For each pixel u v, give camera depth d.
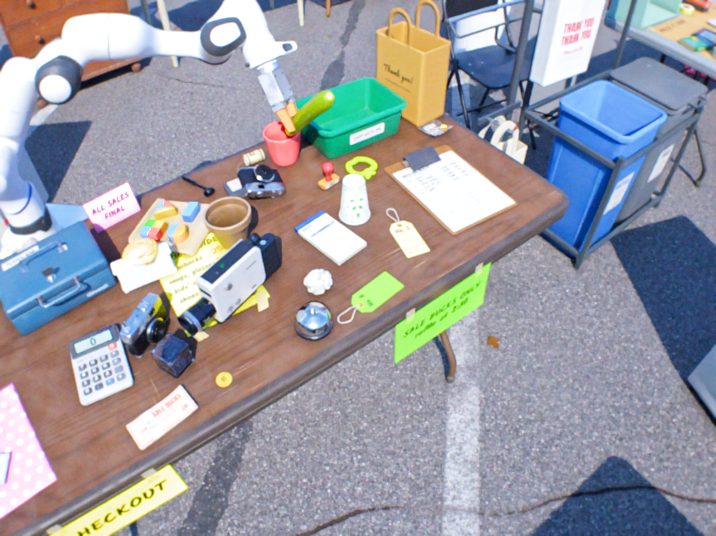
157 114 3.103
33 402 0.986
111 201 1.319
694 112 2.066
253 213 1.359
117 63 3.351
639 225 2.371
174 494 1.008
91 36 1.088
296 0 4.339
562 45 1.599
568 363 1.877
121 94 3.300
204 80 3.377
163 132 2.962
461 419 1.741
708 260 2.211
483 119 1.729
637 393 1.779
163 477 0.951
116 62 3.344
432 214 1.339
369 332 1.105
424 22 3.962
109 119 3.090
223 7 1.206
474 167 1.472
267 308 1.147
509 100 1.793
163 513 1.531
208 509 1.543
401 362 1.900
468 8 2.505
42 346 1.080
